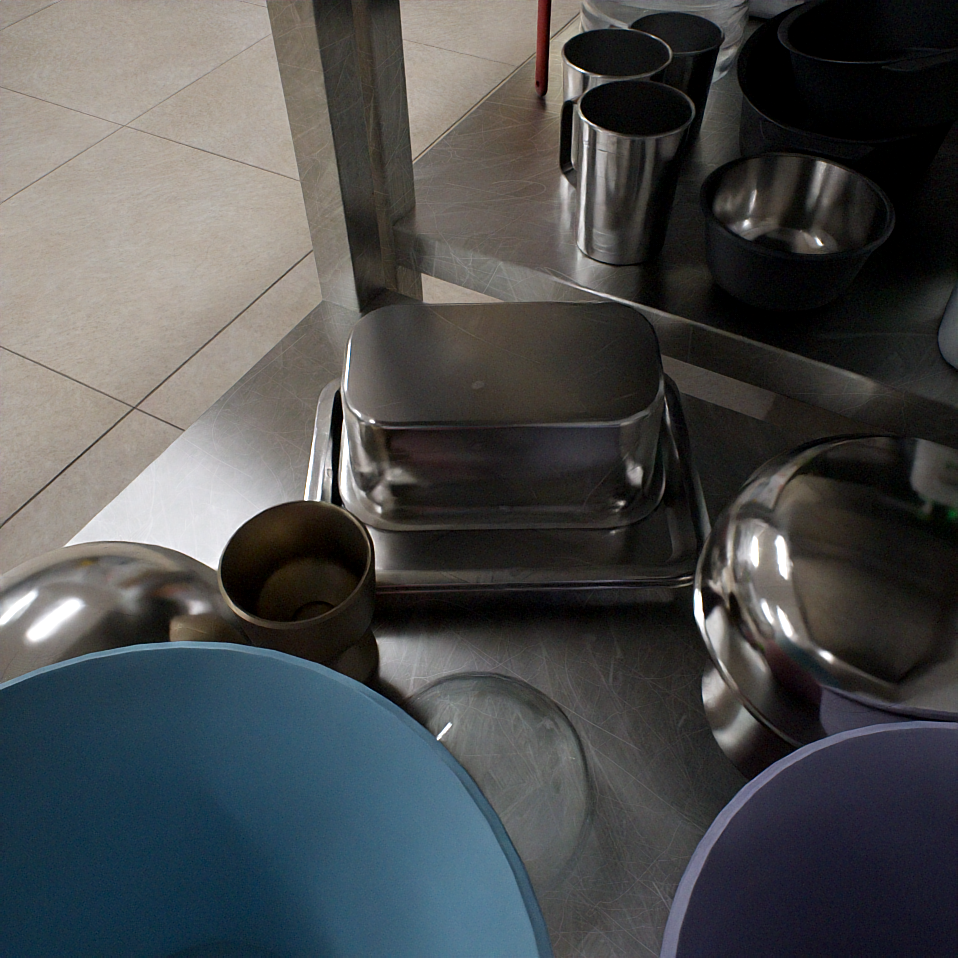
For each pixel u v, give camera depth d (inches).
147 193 44.88
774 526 15.15
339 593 19.56
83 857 11.40
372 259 28.16
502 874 9.04
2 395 35.44
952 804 14.09
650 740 19.16
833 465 15.80
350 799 10.81
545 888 17.24
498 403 19.86
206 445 25.08
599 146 24.14
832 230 26.08
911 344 24.28
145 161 46.90
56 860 11.23
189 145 47.91
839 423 33.56
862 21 32.11
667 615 21.17
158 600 17.85
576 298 26.61
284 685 10.65
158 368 36.32
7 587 17.83
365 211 26.77
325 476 22.89
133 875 11.74
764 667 14.64
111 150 47.70
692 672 20.19
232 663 10.70
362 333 21.09
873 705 13.61
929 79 25.02
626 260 26.67
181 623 17.76
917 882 15.37
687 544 21.57
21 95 52.00
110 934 11.74
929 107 25.60
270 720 10.91
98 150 47.73
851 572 14.32
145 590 17.90
